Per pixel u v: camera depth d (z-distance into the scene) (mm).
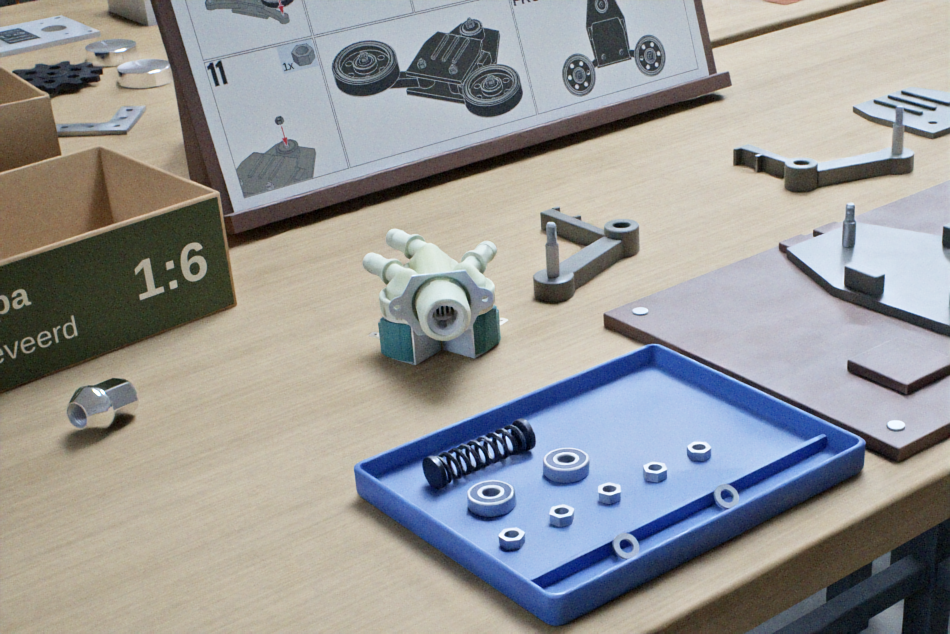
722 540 696
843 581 1941
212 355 880
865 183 1083
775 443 768
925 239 957
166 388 846
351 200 1083
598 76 1191
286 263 991
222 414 819
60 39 1451
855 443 747
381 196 1088
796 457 749
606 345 876
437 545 698
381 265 859
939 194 1038
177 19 991
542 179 1108
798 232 1010
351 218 1054
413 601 668
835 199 1058
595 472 749
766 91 1269
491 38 1131
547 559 686
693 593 667
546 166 1131
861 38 1394
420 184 1107
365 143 1077
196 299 914
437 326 823
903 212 1013
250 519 729
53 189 966
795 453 748
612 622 651
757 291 913
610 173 1115
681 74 1239
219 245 913
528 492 735
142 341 898
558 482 742
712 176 1103
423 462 740
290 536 715
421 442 758
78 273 855
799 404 795
